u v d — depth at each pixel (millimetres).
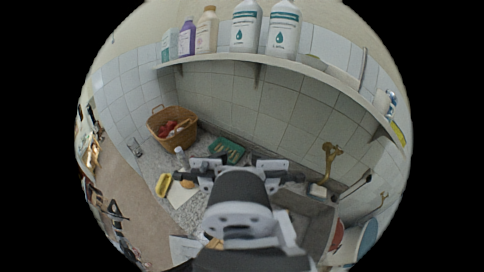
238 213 52
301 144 465
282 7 101
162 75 551
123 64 210
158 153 557
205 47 270
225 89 510
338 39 130
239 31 198
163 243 527
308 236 396
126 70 260
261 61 184
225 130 659
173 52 379
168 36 285
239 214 52
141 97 478
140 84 423
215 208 57
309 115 372
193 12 242
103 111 201
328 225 319
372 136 213
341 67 195
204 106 669
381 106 93
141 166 455
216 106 612
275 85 379
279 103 416
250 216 53
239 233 54
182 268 139
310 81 298
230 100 536
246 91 461
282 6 98
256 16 153
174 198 384
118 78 230
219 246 250
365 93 175
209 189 105
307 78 297
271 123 492
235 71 423
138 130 547
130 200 745
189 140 606
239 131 634
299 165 506
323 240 256
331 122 330
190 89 644
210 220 54
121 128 393
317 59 136
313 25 149
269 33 184
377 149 207
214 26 217
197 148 637
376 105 113
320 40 179
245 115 544
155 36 285
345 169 376
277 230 53
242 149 630
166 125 665
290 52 193
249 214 52
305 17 138
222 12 230
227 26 285
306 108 364
